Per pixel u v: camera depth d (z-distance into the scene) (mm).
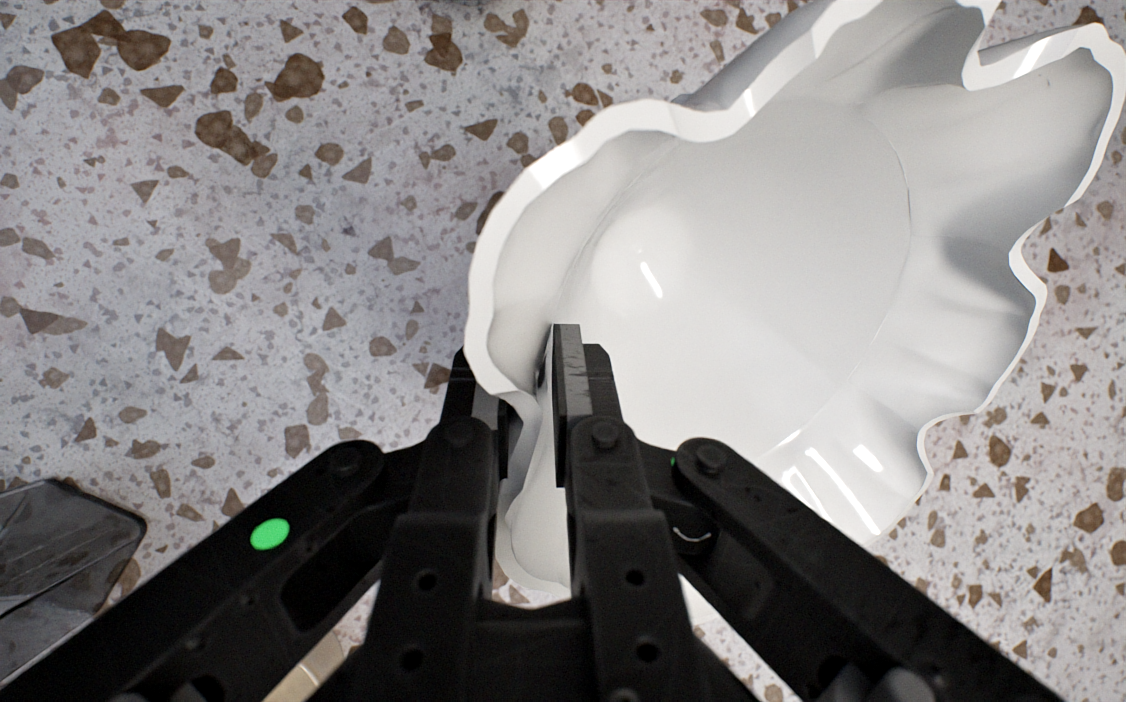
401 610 59
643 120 76
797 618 73
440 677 53
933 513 441
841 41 99
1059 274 463
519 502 123
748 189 175
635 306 217
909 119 129
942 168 140
